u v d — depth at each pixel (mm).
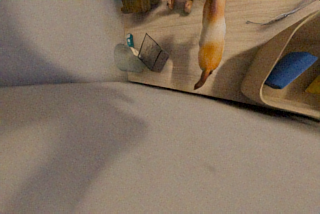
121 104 147
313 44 149
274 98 201
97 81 348
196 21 228
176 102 198
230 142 86
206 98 286
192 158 63
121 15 367
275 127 133
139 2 236
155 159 59
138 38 328
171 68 307
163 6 252
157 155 62
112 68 394
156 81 356
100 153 58
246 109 215
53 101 127
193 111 156
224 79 243
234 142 86
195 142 80
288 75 155
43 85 207
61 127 77
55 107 110
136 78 403
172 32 265
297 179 55
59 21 217
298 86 176
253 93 166
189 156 65
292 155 77
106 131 80
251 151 77
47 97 139
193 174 53
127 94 214
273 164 65
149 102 175
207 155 67
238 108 215
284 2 152
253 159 68
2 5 145
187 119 123
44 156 51
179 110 153
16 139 59
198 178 51
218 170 57
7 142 56
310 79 165
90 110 114
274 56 133
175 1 234
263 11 169
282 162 68
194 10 222
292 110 139
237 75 226
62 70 248
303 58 140
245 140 91
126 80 492
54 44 220
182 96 269
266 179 54
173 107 164
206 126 110
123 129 85
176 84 319
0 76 163
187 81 296
